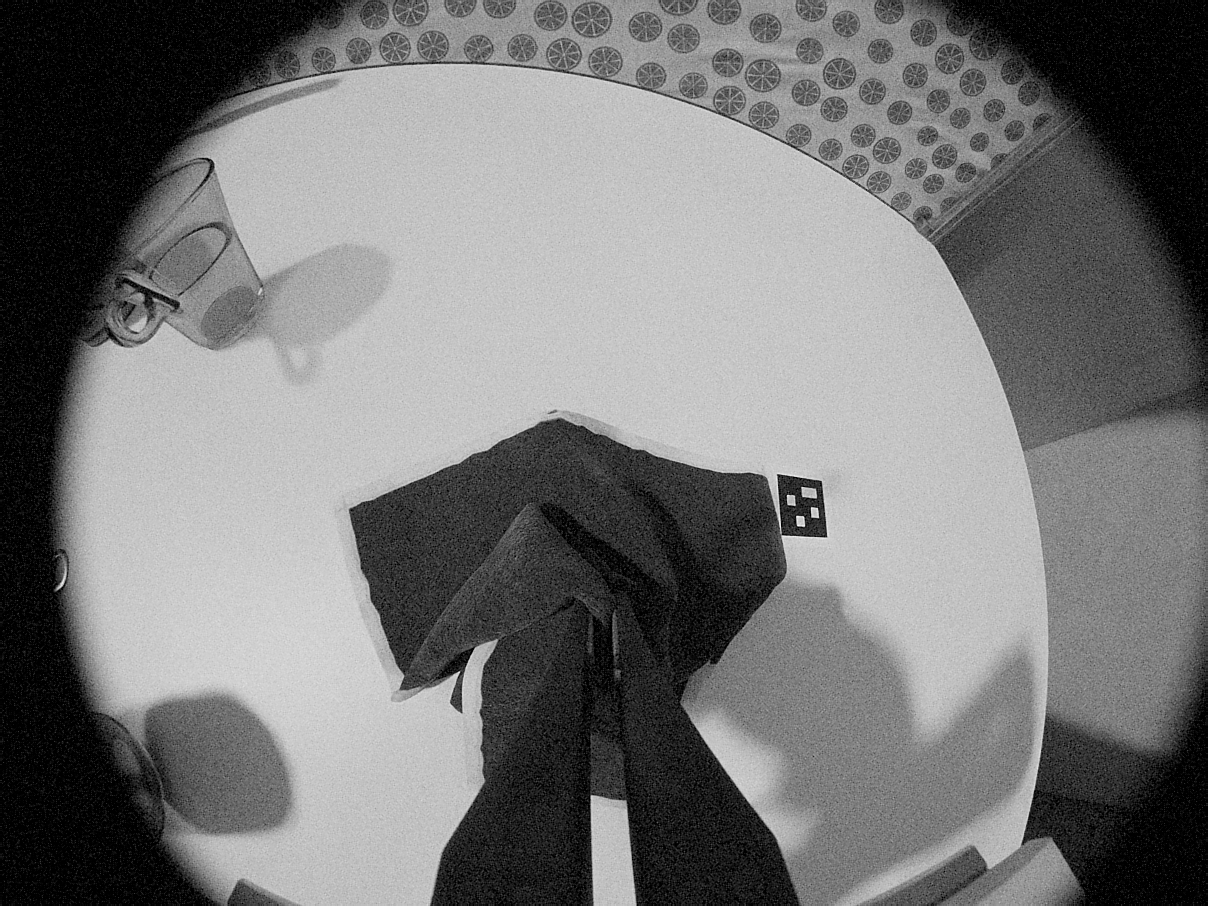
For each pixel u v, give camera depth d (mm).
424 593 130
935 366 311
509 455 142
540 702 58
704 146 293
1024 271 535
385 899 86
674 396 191
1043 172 286
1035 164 281
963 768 205
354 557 125
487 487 139
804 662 178
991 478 304
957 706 214
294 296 136
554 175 212
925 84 217
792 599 184
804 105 310
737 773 153
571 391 174
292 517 120
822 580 193
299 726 100
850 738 177
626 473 166
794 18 186
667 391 190
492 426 158
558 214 202
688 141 287
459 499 138
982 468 299
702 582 155
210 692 85
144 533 83
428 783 113
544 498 136
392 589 127
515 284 179
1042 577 322
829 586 194
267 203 135
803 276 264
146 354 92
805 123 338
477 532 136
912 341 305
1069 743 994
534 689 112
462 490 139
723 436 194
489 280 175
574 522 134
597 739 121
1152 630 715
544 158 216
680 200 244
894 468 238
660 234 223
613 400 179
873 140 335
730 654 167
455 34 195
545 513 131
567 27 216
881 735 184
